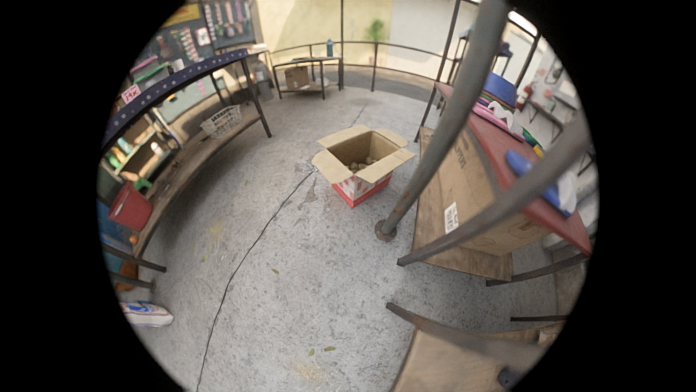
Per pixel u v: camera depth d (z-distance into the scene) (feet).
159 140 2.685
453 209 1.392
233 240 1.853
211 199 2.299
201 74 1.778
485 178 0.929
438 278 1.607
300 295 1.506
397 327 1.277
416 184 1.018
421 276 1.646
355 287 1.594
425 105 5.726
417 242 1.426
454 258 1.292
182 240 1.691
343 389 0.778
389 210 2.256
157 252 1.382
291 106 5.034
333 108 4.716
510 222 0.741
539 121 2.039
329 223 2.110
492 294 1.311
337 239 1.968
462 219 1.169
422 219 1.590
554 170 0.164
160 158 2.768
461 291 1.449
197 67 0.986
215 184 2.545
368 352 1.102
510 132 0.803
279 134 3.640
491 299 1.267
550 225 0.276
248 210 2.189
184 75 0.862
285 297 1.472
